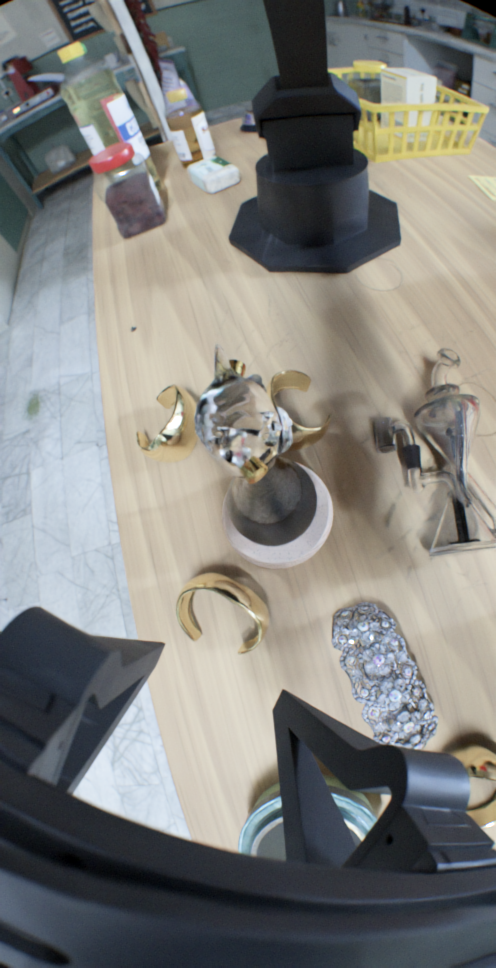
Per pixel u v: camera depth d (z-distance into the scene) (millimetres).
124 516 300
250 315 333
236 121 512
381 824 52
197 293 358
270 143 254
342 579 247
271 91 190
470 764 167
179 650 258
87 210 1983
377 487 260
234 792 218
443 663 215
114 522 1210
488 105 807
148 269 392
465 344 275
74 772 66
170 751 237
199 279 365
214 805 218
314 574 252
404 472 258
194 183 435
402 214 337
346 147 248
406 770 56
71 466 1323
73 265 1765
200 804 220
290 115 215
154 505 296
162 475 303
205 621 260
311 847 67
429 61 951
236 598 224
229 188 418
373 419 275
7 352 1660
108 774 965
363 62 320
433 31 661
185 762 232
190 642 258
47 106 1432
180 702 246
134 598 277
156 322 358
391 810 53
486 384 261
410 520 247
